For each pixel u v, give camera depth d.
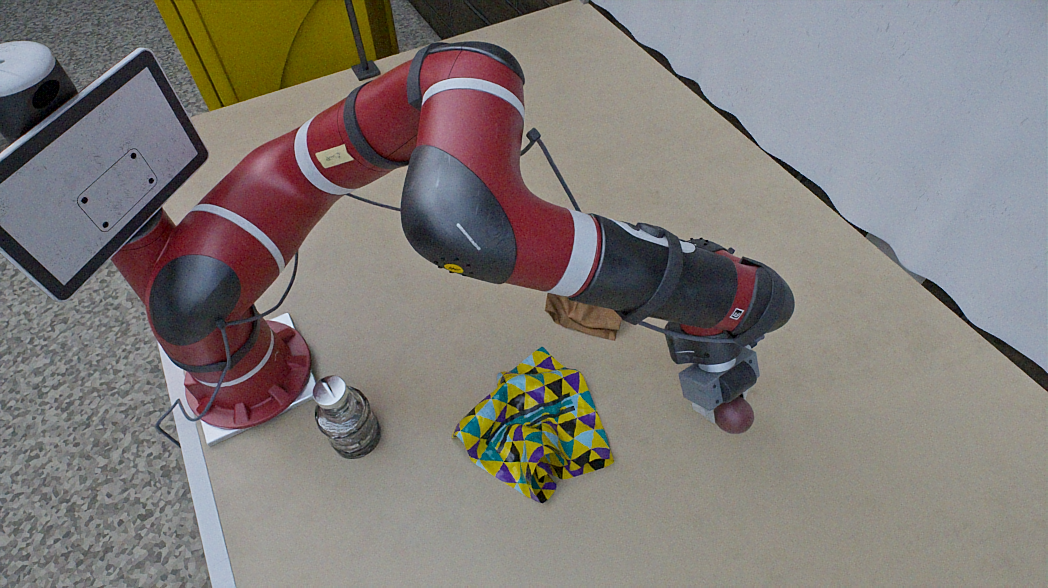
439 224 0.524
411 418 1.014
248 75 1.883
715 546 0.891
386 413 1.019
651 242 0.618
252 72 1.877
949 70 0.976
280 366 1.009
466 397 1.036
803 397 1.033
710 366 0.890
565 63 1.617
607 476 0.954
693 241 0.838
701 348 0.866
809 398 1.031
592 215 0.621
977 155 0.996
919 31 1.005
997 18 0.889
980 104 0.968
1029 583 0.859
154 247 0.735
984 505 0.924
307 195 0.807
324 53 1.876
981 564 0.874
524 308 1.145
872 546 0.890
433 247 0.536
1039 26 0.856
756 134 1.419
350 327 1.122
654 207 1.300
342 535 0.903
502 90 0.568
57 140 0.599
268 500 0.934
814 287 1.171
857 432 0.995
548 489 0.932
